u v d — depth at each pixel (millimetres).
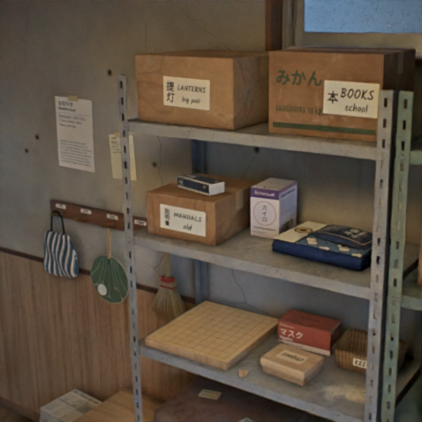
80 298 3034
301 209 2308
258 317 2440
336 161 2197
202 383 2566
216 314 2467
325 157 2215
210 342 2258
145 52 2526
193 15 2373
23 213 3123
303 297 2384
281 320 2285
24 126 2986
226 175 2448
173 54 2059
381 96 1634
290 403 1998
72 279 3035
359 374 2108
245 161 2390
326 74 1766
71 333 3123
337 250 1915
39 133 2943
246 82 1944
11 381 3471
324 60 1760
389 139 1648
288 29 2271
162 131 2034
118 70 2617
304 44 2296
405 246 2079
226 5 2291
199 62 1937
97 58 2663
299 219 2322
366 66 1708
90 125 2763
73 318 3091
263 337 2315
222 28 2320
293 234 2055
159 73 2027
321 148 1757
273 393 2024
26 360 3360
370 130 1741
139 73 2071
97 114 2730
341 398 1978
